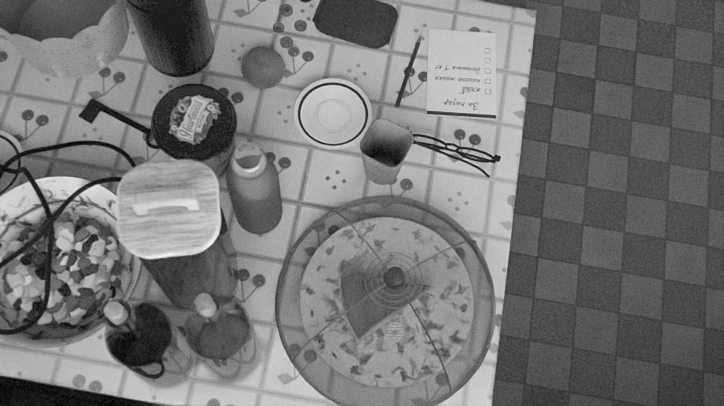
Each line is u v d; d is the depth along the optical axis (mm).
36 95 1255
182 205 894
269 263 1185
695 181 2083
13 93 1254
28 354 1126
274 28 1311
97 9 1305
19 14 1286
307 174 1233
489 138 1267
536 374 1901
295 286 1175
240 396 1121
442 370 1124
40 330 1109
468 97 1283
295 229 1204
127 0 1111
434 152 1255
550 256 1998
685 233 2035
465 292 1166
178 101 1140
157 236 899
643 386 1904
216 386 1124
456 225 1218
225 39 1303
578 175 2073
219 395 1120
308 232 1197
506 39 1327
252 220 1130
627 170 2084
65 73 1248
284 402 1121
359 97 1266
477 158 1218
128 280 1135
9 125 1236
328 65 1296
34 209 1150
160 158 1230
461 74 1296
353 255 1071
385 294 1046
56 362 1124
